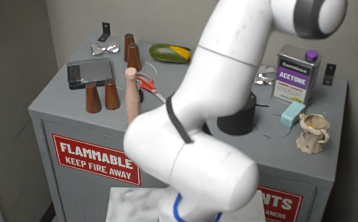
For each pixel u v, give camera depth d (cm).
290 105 149.7
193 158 81.6
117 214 119.7
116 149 153.8
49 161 168.8
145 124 86.6
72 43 194.3
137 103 141.8
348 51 157.8
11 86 176.0
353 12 149.0
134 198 123.3
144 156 85.8
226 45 78.7
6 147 181.5
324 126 138.4
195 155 81.7
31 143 198.3
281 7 81.6
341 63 161.4
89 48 178.5
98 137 152.9
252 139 143.9
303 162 137.1
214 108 80.9
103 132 150.3
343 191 198.1
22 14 172.7
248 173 80.0
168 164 83.4
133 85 137.6
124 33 182.7
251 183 80.3
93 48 175.1
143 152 85.7
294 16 80.0
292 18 80.5
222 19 79.3
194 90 81.2
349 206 202.4
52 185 179.0
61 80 164.9
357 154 183.6
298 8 79.1
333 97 157.6
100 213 180.6
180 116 82.6
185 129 84.3
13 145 185.8
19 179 195.5
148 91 160.0
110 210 120.6
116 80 164.7
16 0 167.6
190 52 176.3
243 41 78.4
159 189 125.4
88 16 183.0
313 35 80.6
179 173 82.6
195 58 82.6
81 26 187.2
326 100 156.5
